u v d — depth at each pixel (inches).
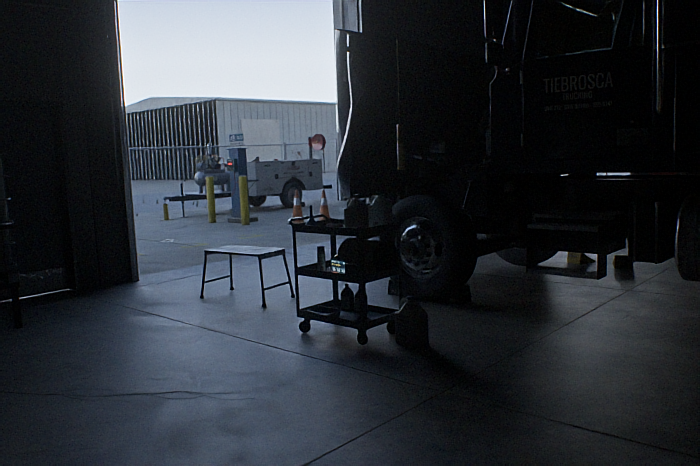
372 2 418.63
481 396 142.09
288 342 189.98
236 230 492.38
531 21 193.32
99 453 121.00
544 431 122.94
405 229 239.44
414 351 176.44
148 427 132.41
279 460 115.86
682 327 187.07
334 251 210.12
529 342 179.88
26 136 266.67
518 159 201.95
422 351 176.14
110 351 187.49
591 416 128.65
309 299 245.81
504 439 120.39
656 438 117.39
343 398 144.47
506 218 251.44
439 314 215.17
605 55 179.53
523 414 131.35
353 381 155.08
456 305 226.60
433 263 230.12
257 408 140.60
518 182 233.71
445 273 227.14
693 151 166.93
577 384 146.43
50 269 277.28
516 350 173.31
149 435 128.47
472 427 126.33
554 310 213.67
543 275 272.49
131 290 276.72
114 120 289.97
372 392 147.39
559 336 184.21
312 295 252.63
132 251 296.04
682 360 158.79
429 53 313.25
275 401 144.28
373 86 292.16
